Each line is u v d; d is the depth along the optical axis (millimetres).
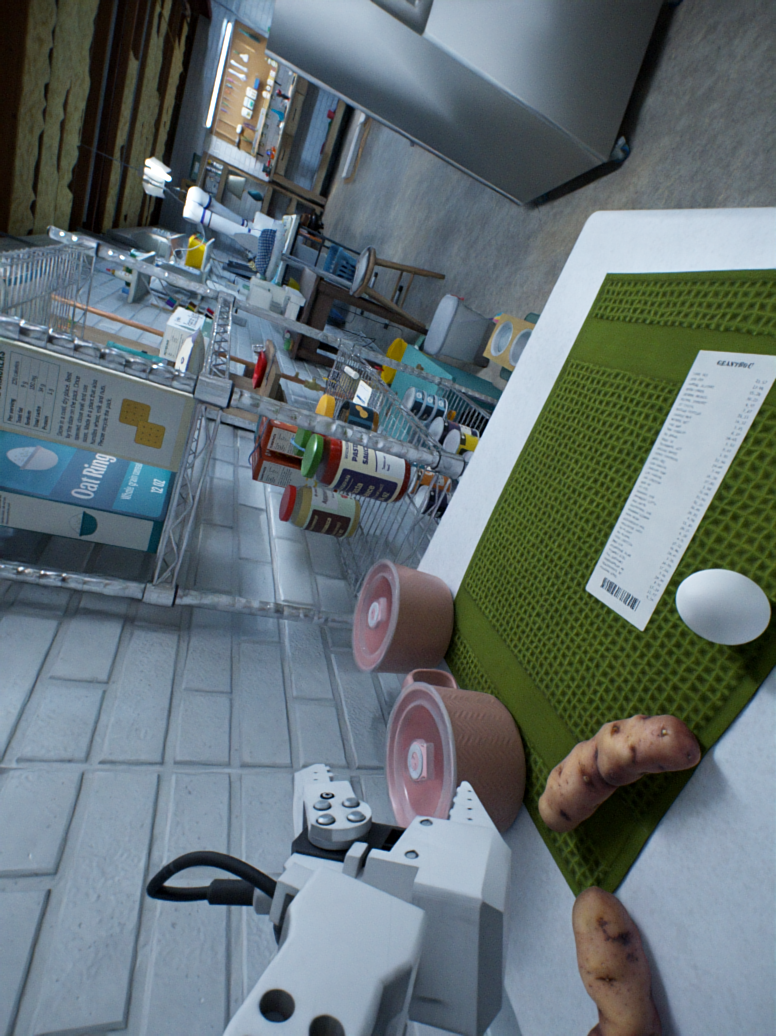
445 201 3380
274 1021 93
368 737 738
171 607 809
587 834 385
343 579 1093
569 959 378
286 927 112
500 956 139
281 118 7489
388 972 105
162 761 592
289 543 1125
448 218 3265
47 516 706
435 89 1727
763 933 277
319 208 8129
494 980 138
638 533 402
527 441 559
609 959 313
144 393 653
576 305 539
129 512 739
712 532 349
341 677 823
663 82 1757
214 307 3430
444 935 138
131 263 1260
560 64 1661
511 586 529
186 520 1042
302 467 820
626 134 1872
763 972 274
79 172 4054
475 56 1564
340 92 1903
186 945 452
